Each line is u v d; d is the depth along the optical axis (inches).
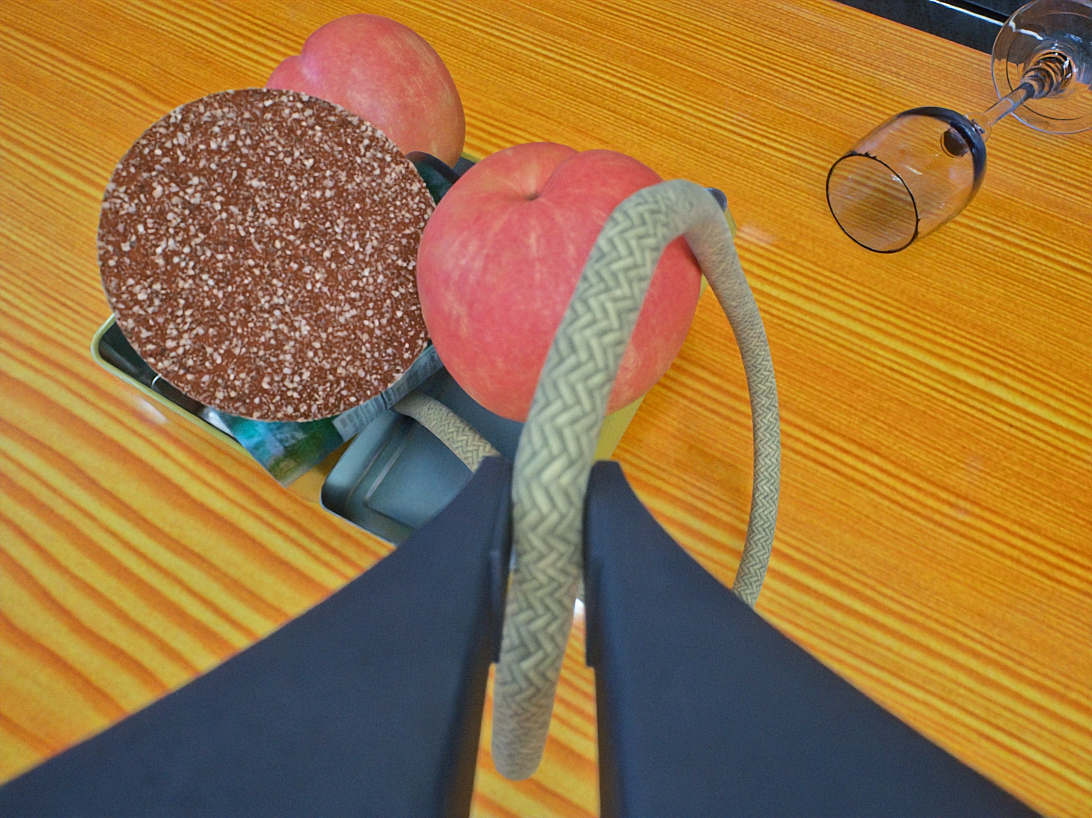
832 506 12.49
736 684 2.40
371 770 2.02
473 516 3.40
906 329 13.96
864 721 2.25
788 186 15.36
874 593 11.89
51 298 14.04
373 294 8.72
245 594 11.77
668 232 4.36
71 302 14.00
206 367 7.97
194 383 7.93
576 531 3.78
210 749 2.07
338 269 8.53
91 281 14.20
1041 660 11.47
